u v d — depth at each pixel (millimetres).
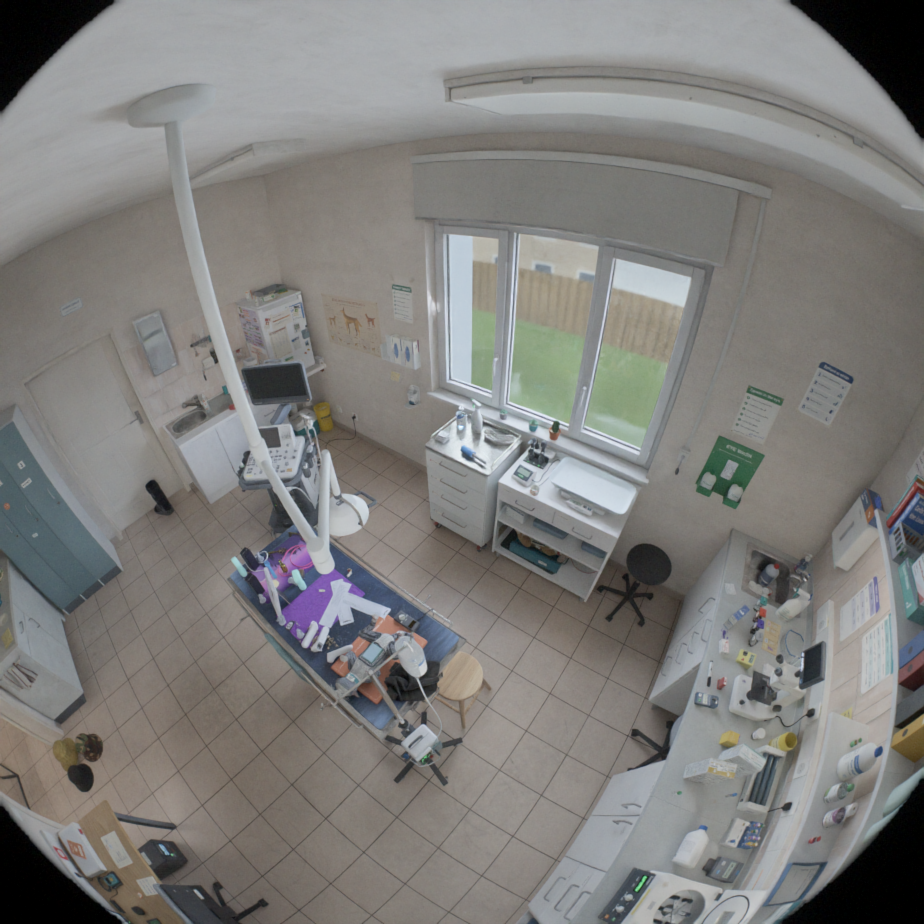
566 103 700
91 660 2060
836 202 868
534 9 306
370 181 2305
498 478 2660
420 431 3541
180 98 415
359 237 2674
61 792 1086
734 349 1568
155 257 2466
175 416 3238
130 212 2088
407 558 3052
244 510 3442
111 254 2127
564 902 872
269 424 3781
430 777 1787
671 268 1621
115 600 2537
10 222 592
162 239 2441
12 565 1802
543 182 1650
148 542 3073
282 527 3083
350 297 3123
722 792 959
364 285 2939
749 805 824
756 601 1639
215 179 1774
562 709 2086
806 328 1268
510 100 725
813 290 1160
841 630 1116
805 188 939
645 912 564
